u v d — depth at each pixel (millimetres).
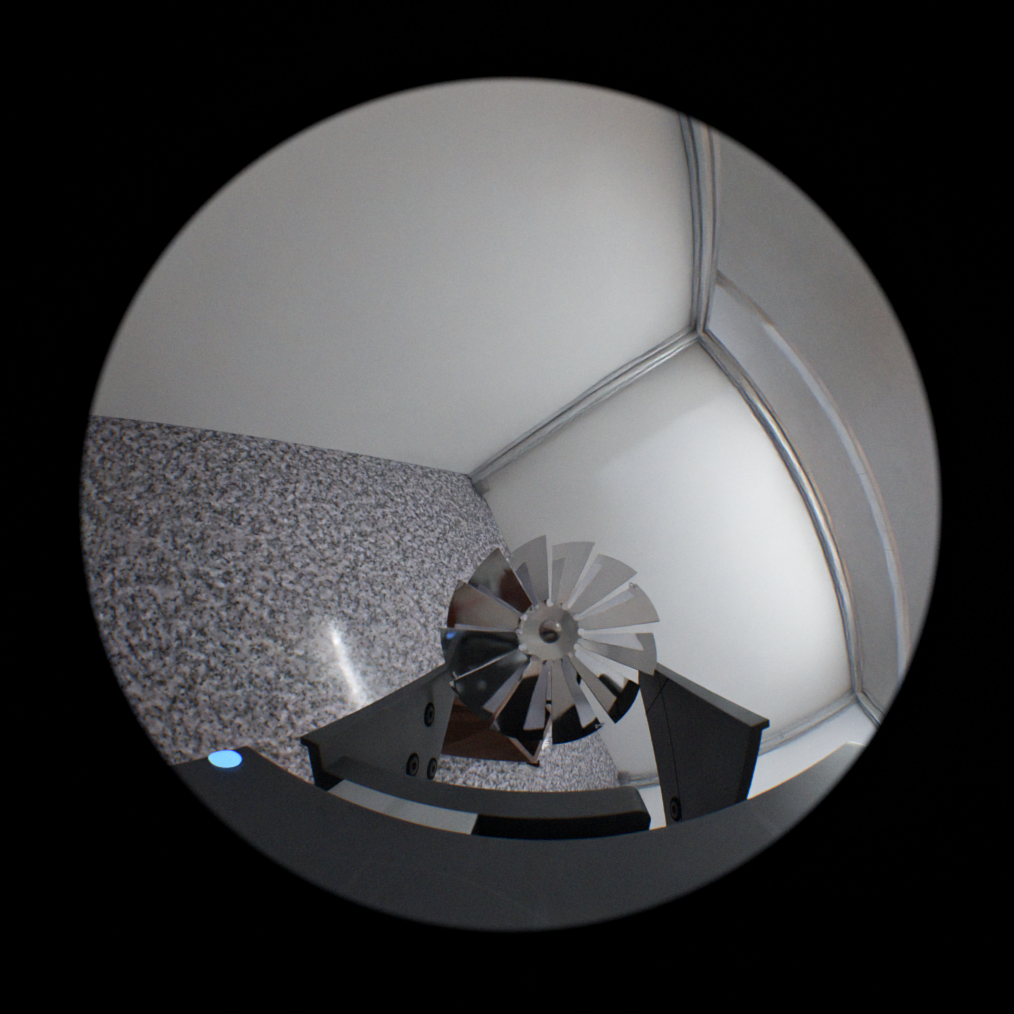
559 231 295
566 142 154
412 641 470
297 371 332
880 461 578
